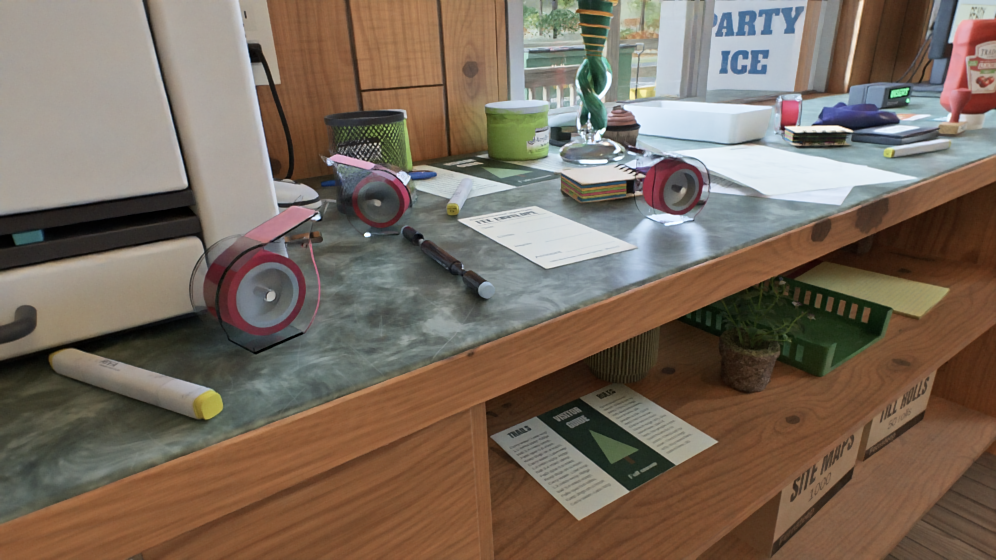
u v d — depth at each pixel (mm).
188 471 258
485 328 357
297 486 311
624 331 415
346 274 453
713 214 569
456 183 738
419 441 352
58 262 321
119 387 296
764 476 822
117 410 289
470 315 375
